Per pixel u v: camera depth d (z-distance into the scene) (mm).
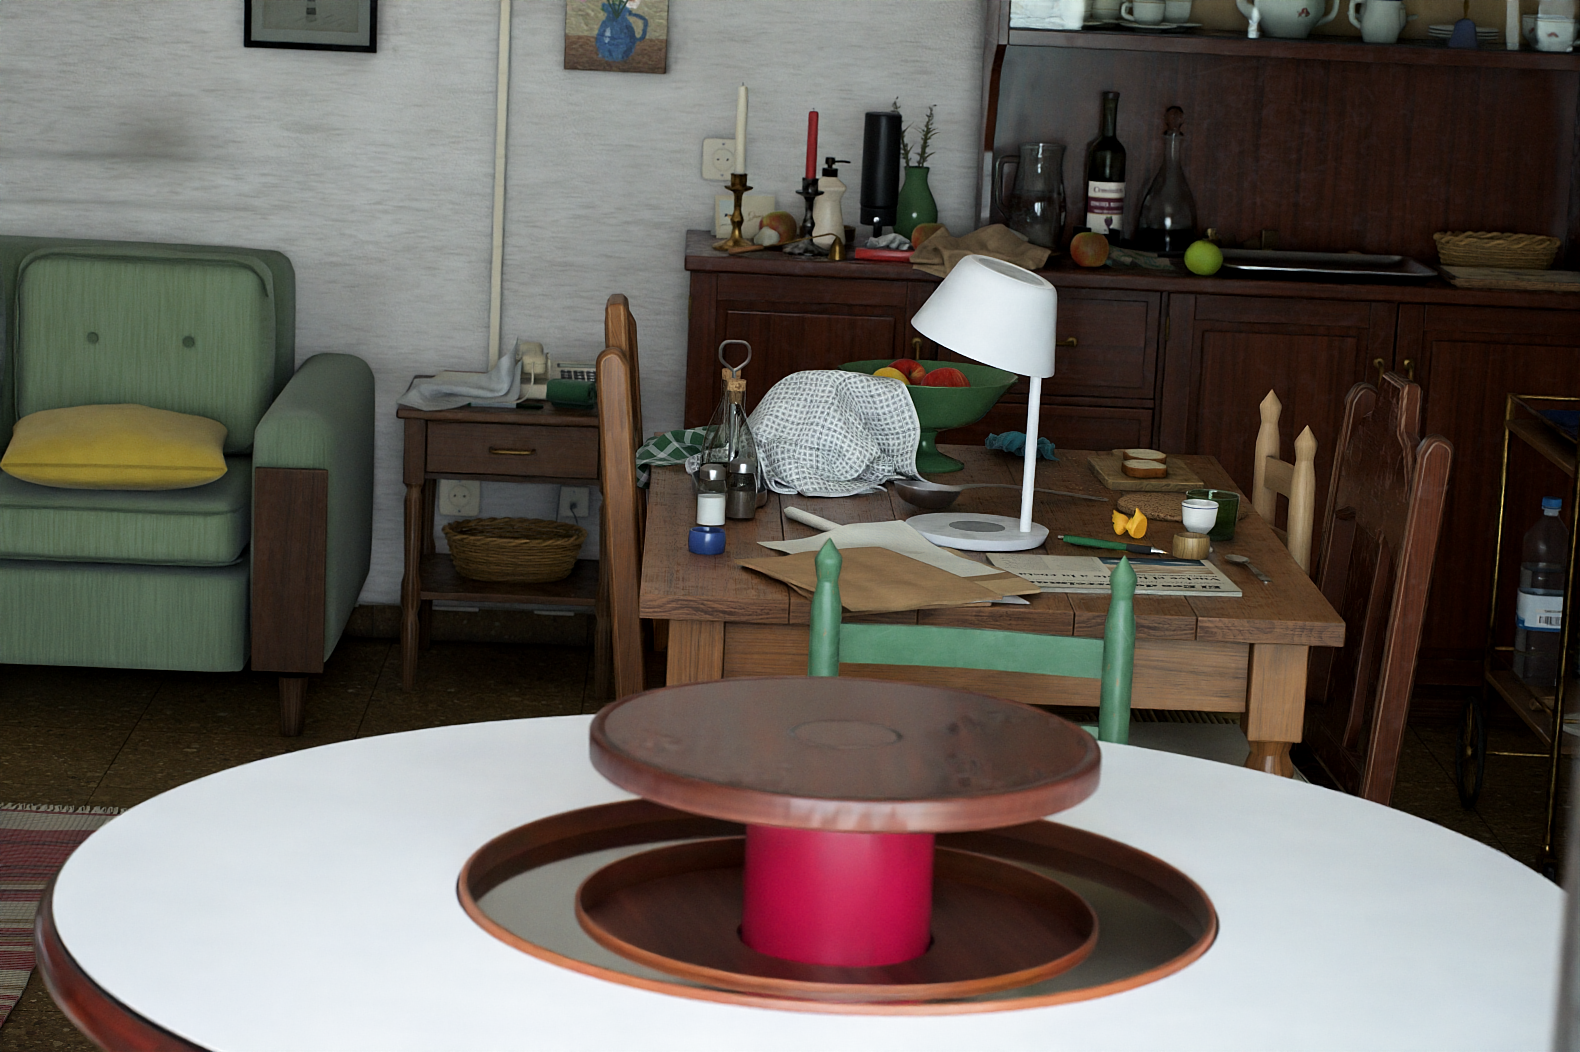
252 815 3488
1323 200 7430
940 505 5100
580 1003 2984
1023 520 4886
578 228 7440
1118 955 3233
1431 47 7062
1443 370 7071
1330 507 5059
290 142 7396
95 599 6676
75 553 6673
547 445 7043
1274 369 7064
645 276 7461
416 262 7446
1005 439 5533
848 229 7273
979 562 4725
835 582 4191
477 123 7397
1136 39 7046
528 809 3555
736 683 3462
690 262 6986
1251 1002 3068
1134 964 3209
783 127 7412
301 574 6646
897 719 3352
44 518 6658
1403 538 4632
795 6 7368
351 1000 2964
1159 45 7049
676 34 7373
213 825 3448
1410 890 3421
